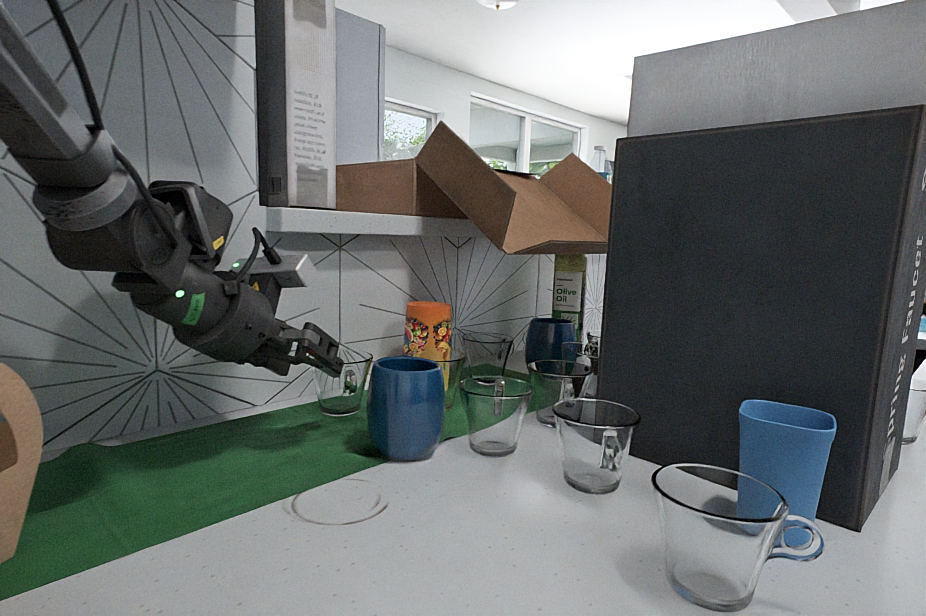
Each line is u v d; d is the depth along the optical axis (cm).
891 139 43.4
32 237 53.6
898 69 47.7
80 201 34.9
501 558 40.7
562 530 44.8
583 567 40.0
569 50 399.9
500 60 427.9
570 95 526.4
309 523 44.5
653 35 366.4
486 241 100.6
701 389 54.6
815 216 47.1
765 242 49.7
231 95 65.0
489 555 41.0
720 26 349.0
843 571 41.3
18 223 52.8
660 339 57.1
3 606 34.6
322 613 34.4
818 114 51.4
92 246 37.8
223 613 34.2
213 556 39.8
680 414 56.2
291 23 69.6
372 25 270.8
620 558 41.3
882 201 44.0
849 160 45.2
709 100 57.3
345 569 38.7
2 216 51.9
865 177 44.6
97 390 59.0
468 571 39.0
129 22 57.1
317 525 44.2
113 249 37.8
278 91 71.2
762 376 50.7
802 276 48.0
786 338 49.2
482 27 361.3
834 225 46.2
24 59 29.7
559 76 465.2
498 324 106.2
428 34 377.9
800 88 52.2
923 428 74.6
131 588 36.3
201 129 63.1
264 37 66.8
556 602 36.2
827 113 51.0
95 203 35.2
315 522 44.6
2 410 36.5
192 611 34.3
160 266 40.7
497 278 104.2
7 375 36.6
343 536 42.8
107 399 59.8
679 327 55.6
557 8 327.6
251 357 57.0
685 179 54.2
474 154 72.5
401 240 86.1
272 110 72.5
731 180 51.3
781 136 48.3
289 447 59.1
